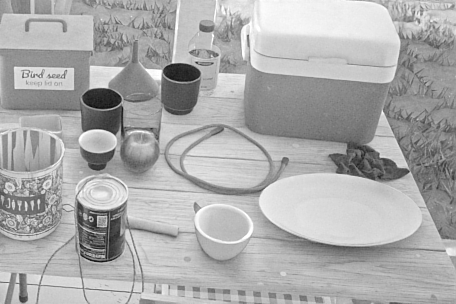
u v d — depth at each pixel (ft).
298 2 5.167
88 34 5.315
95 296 6.981
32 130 4.337
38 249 4.204
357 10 5.071
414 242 4.288
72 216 4.440
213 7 6.089
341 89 4.883
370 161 4.836
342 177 4.651
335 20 4.939
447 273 4.086
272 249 4.226
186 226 4.379
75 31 5.351
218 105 5.478
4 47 5.139
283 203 4.507
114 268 4.088
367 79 4.810
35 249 4.204
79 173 4.786
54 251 4.193
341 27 4.855
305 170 4.840
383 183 4.737
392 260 4.165
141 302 3.568
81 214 4.007
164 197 4.596
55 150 4.309
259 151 5.008
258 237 4.316
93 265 4.105
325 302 4.958
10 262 4.117
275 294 5.012
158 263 4.124
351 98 4.905
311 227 4.355
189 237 4.301
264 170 4.835
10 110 5.389
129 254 4.180
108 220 3.966
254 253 4.198
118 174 4.782
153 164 4.731
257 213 4.482
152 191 4.643
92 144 4.884
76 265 4.104
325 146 5.064
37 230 4.206
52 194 4.149
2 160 4.367
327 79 4.861
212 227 4.273
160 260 4.143
